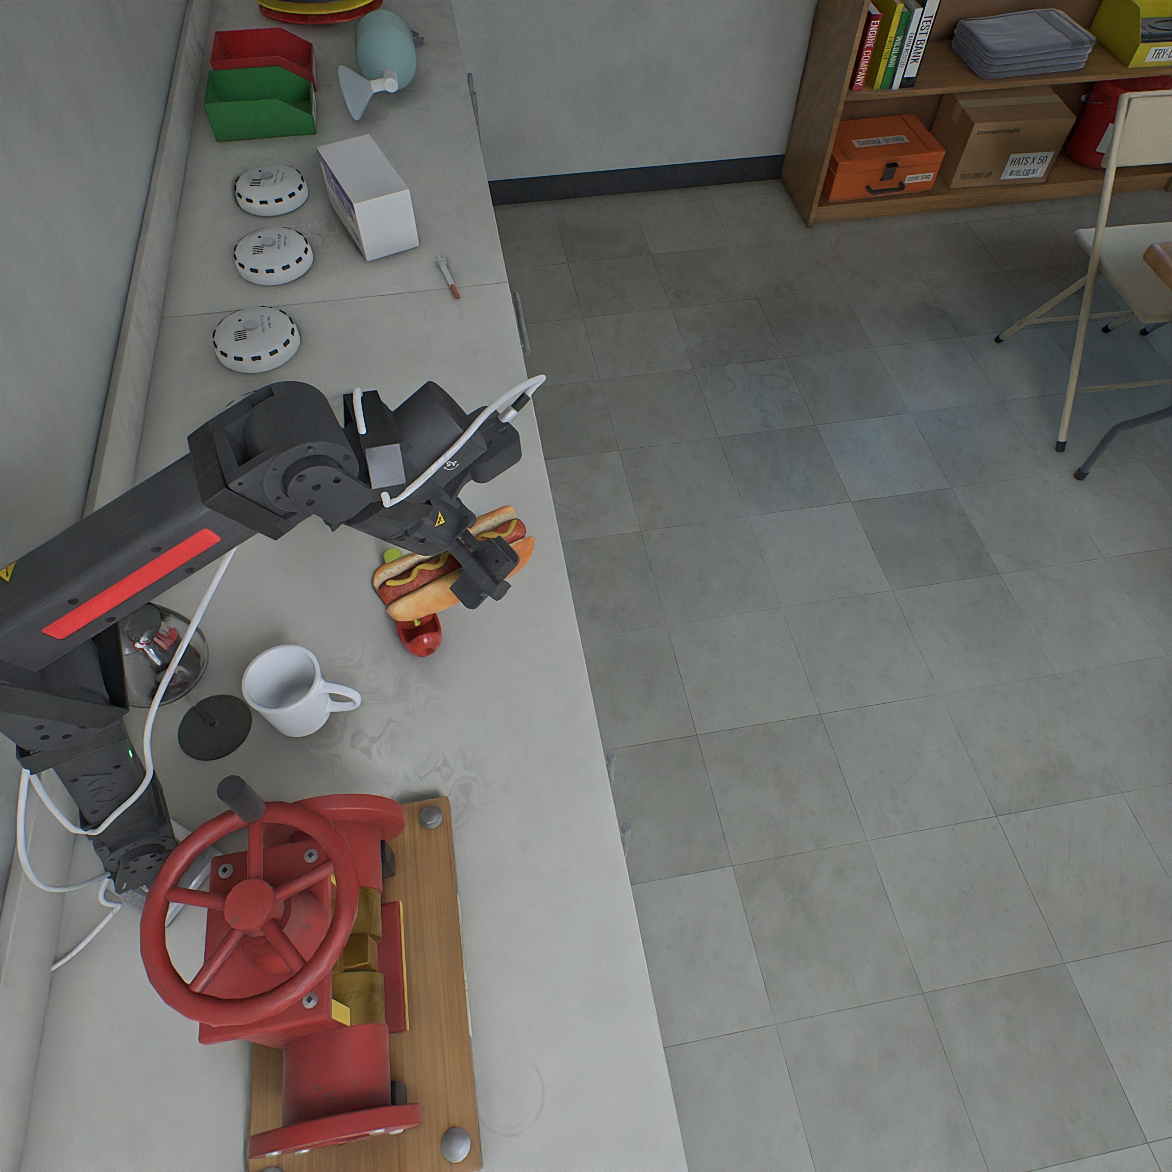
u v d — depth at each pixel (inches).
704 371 103.51
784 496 92.24
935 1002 63.88
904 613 83.77
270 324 51.43
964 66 110.52
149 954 20.15
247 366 50.74
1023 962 65.56
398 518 22.96
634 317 109.20
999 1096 60.46
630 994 32.07
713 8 106.45
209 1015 19.44
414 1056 30.07
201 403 49.83
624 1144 29.38
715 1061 61.50
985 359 105.36
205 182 63.09
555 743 37.85
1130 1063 61.73
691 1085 60.63
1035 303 111.78
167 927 33.25
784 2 107.39
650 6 104.92
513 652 40.49
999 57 106.58
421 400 21.89
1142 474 94.68
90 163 48.19
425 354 52.50
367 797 29.68
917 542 88.84
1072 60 108.85
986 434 97.95
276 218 60.57
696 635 82.05
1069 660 80.94
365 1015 26.63
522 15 103.14
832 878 69.03
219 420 20.45
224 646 40.49
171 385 50.67
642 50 109.07
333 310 54.82
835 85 106.36
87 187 47.30
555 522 45.04
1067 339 107.71
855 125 119.90
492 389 50.79
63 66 46.46
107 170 50.51
